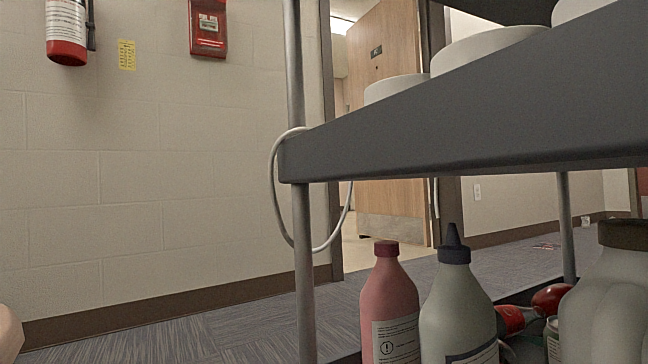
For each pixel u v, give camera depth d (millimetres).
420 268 1784
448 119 185
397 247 409
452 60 271
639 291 198
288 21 439
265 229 1451
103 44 1181
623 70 116
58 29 1022
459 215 2096
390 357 389
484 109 165
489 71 162
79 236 1116
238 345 1005
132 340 1077
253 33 1472
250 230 1416
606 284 220
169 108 1280
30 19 1081
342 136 288
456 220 2089
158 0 1281
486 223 2252
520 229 2449
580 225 2931
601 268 220
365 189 2891
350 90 3061
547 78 138
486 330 309
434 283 324
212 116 1361
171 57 1294
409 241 2407
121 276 1171
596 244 2156
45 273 1066
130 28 1227
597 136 123
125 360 948
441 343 289
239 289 1375
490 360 309
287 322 1158
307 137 353
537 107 142
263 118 1474
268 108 1488
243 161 1417
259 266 1428
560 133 134
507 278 1532
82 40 1072
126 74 1212
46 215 1075
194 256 1297
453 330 289
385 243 413
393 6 2490
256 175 1443
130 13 1229
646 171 2966
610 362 183
